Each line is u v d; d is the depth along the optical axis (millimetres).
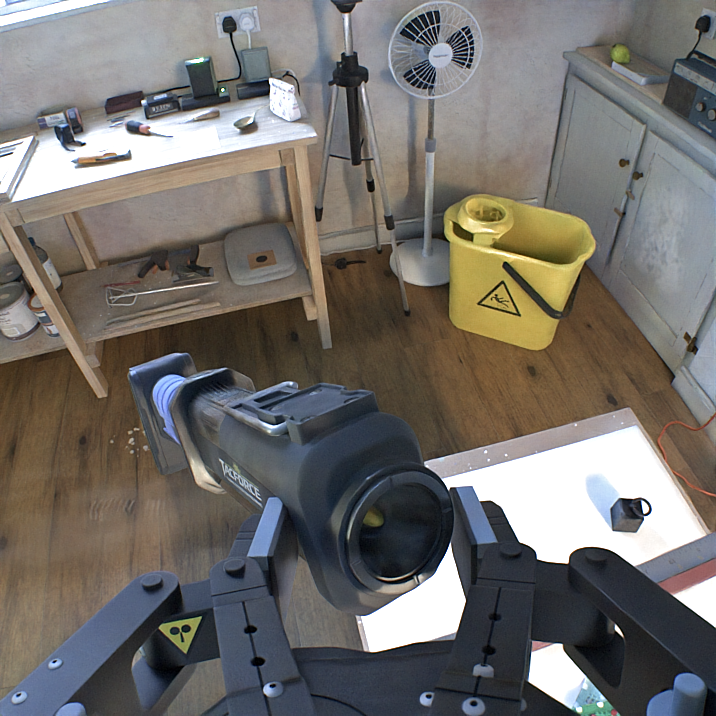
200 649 118
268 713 72
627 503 780
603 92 1938
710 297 1630
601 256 2206
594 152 2080
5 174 1453
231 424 201
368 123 1740
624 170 1916
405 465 146
